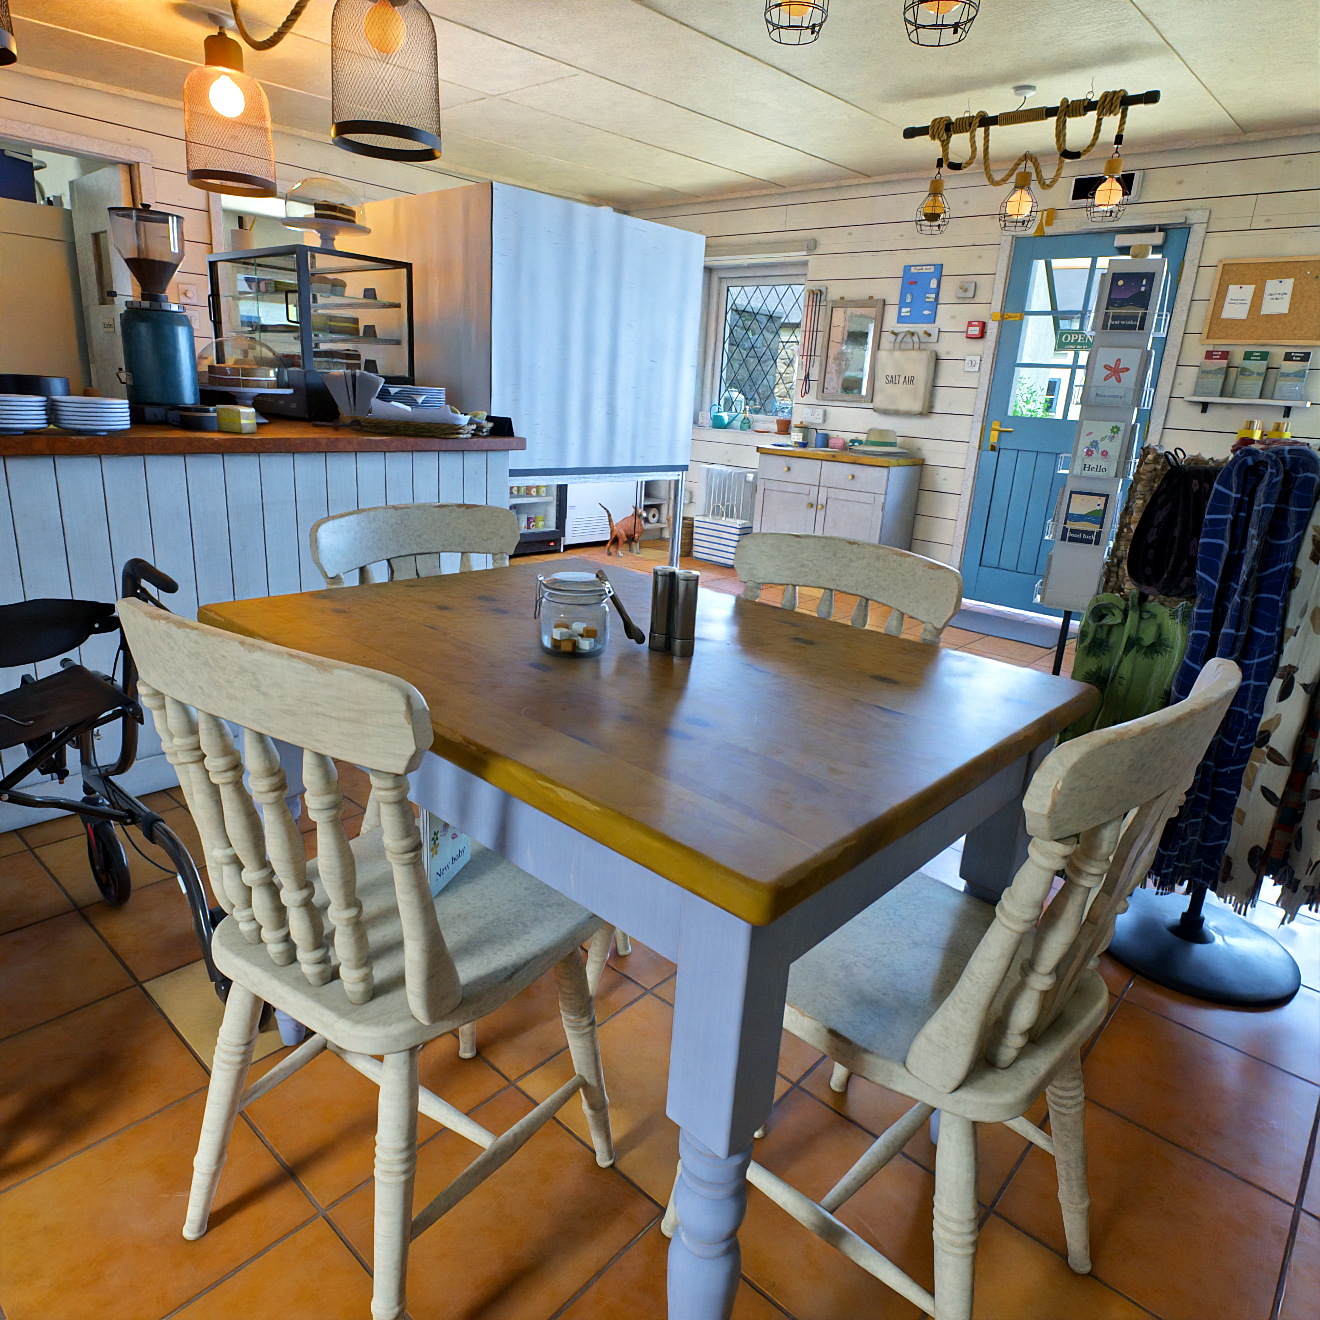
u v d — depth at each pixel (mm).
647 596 1510
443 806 990
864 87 3599
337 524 1509
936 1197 933
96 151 4039
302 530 2479
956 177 4910
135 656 950
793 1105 1434
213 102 3174
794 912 744
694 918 734
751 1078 759
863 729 958
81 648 2133
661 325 3667
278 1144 1303
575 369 3398
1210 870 1671
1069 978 924
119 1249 1135
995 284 4858
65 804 1533
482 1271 1136
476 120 4340
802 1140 1368
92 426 2013
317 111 4299
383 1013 935
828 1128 1393
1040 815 716
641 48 3265
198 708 856
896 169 4990
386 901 1133
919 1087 899
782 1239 1205
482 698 979
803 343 5662
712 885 664
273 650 765
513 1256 1158
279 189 4662
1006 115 3571
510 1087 1435
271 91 4001
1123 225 4376
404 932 877
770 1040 769
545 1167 1293
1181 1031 1666
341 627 1215
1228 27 2856
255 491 2355
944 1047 862
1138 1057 1591
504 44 3263
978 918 1178
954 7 1736
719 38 3135
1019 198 3577
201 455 2233
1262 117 3771
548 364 3303
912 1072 900
